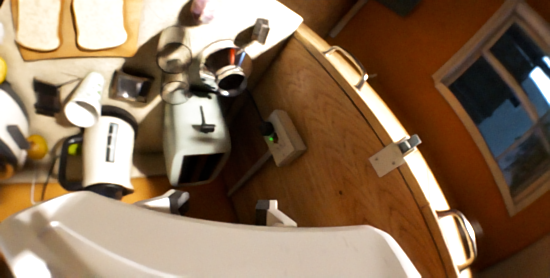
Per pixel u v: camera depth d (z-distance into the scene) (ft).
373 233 0.229
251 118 1.797
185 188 1.918
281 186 1.482
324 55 1.164
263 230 0.240
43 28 0.274
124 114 1.156
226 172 2.270
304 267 0.170
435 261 0.583
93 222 0.164
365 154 0.945
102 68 0.794
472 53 2.092
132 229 0.184
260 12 1.047
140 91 1.125
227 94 1.294
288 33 1.302
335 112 1.088
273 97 1.535
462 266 0.508
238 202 2.058
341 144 1.063
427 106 2.982
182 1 0.756
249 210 1.878
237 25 1.076
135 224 0.196
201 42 1.074
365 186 0.943
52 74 0.533
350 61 4.355
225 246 0.196
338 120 1.074
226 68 1.119
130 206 0.239
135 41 0.773
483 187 2.008
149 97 1.238
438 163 2.836
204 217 1.855
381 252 0.184
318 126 1.192
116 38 0.655
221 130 1.322
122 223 0.188
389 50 3.493
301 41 1.273
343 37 4.421
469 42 1.955
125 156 1.106
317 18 4.118
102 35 0.583
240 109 1.964
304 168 1.292
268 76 1.582
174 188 1.831
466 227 0.542
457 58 2.263
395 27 3.253
